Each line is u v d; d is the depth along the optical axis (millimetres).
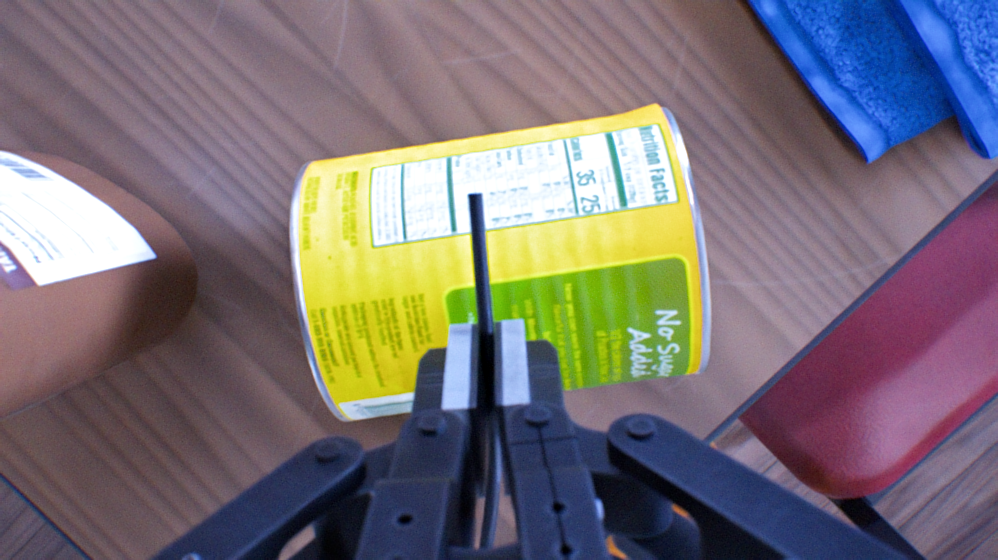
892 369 583
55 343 202
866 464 598
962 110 265
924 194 280
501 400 168
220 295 293
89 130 288
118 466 301
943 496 1056
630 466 149
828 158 280
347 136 285
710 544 138
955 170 279
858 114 269
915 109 269
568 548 124
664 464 145
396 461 152
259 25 282
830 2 267
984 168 278
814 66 270
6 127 289
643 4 276
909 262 571
